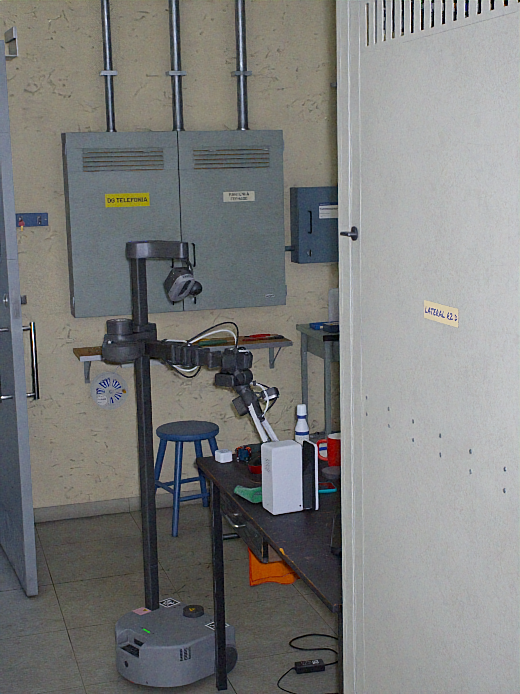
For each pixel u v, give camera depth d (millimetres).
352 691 1664
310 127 5189
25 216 4848
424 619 1389
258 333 5272
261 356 5294
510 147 1103
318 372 5396
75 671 3585
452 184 1230
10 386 4147
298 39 5106
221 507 3188
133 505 5210
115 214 4823
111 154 4775
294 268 5275
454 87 1209
